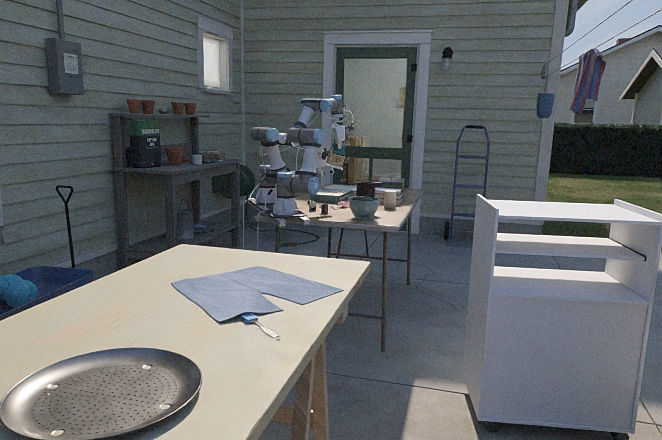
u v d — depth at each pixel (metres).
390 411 2.348
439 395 2.496
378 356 2.880
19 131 3.207
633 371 2.100
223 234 5.663
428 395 2.493
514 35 5.383
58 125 3.503
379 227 2.659
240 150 6.266
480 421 2.295
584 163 13.205
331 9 5.790
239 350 1.172
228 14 5.733
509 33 5.393
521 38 5.380
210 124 5.514
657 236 1.998
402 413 2.335
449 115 5.675
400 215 2.937
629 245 2.206
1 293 2.790
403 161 5.899
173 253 1.957
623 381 2.111
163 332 1.257
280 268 1.804
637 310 2.053
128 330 1.264
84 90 3.710
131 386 1.007
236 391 1.000
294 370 1.091
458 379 2.656
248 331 1.275
